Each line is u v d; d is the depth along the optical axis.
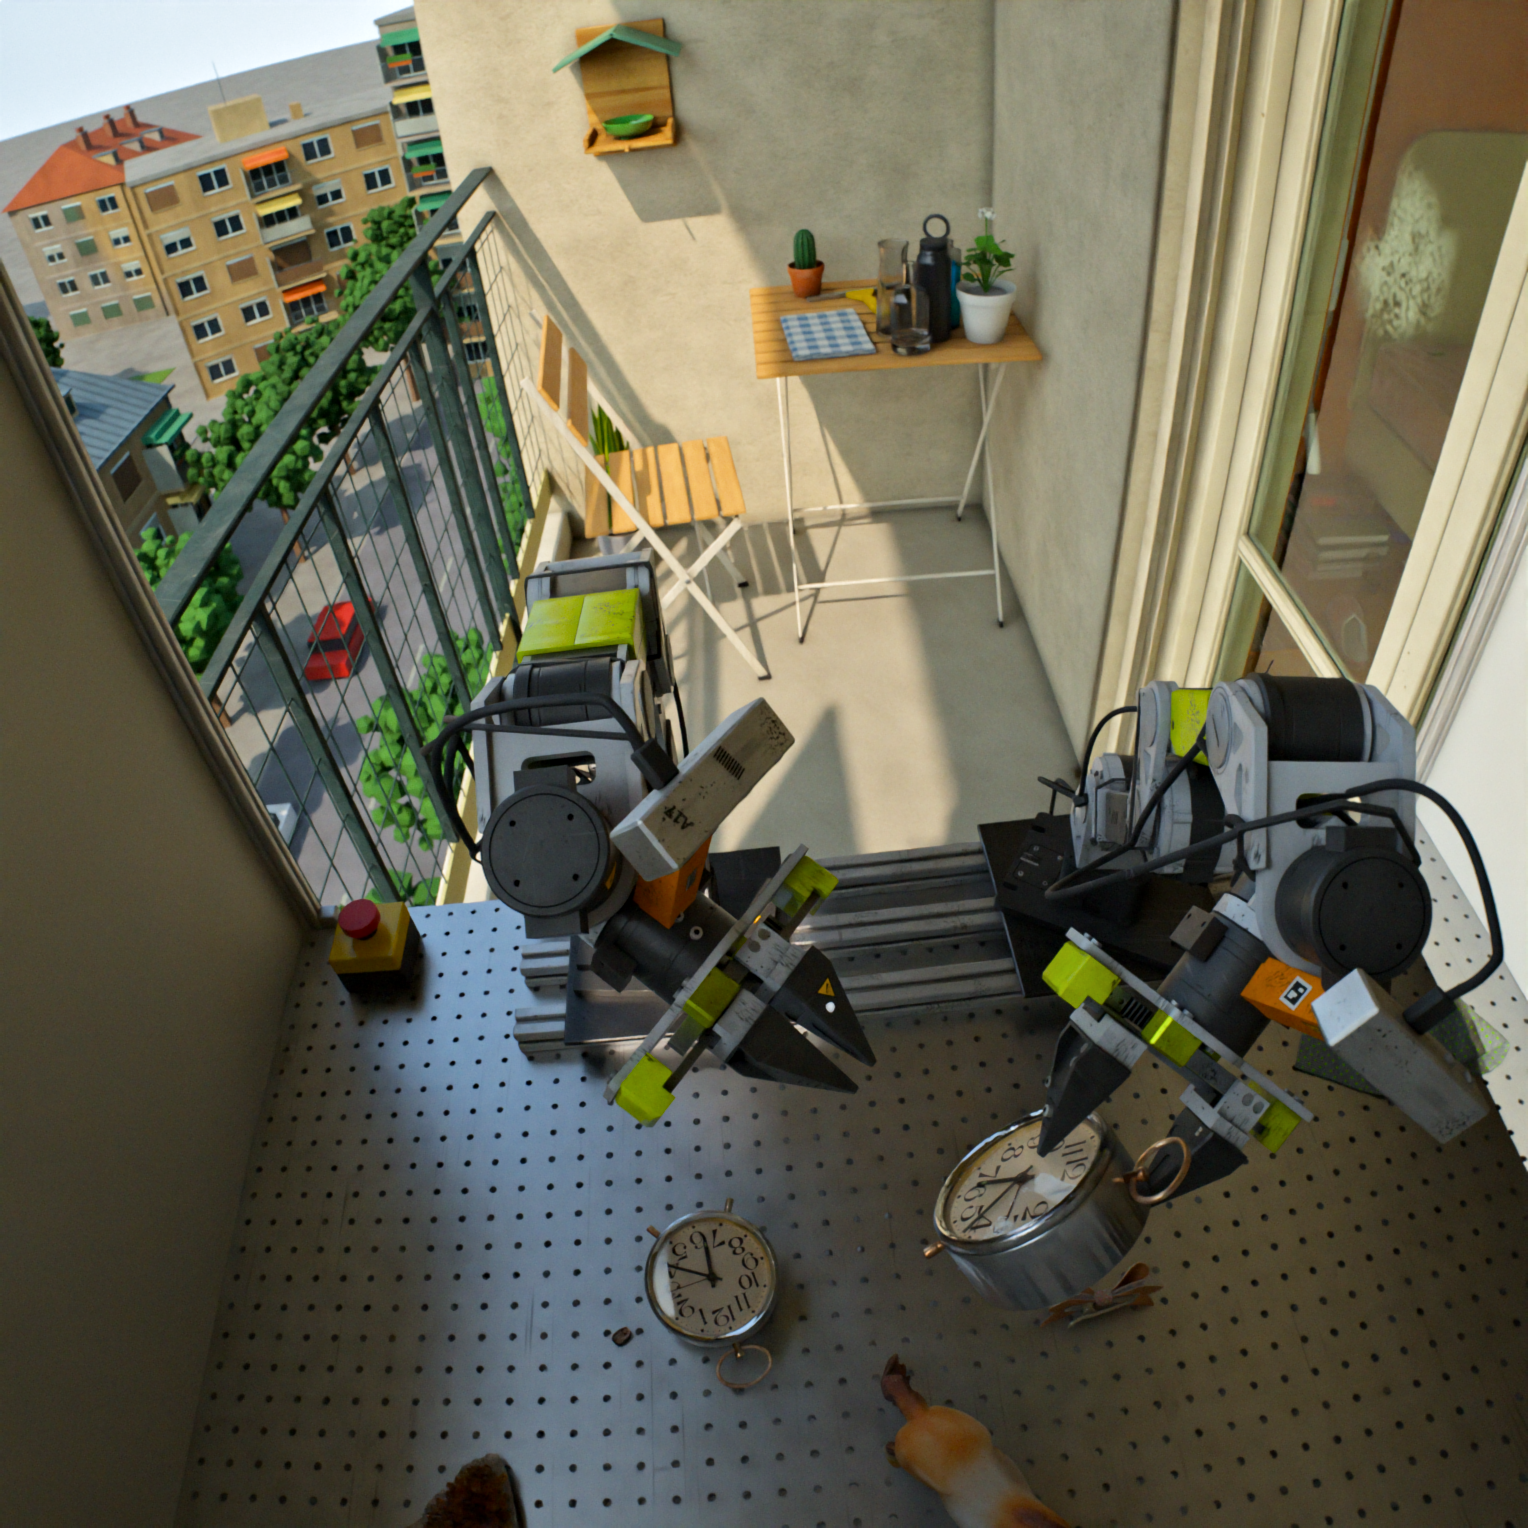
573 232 2.441
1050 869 0.988
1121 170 1.533
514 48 2.124
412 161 48.569
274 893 1.002
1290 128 1.232
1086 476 1.970
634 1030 0.909
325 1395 0.720
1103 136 1.584
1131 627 1.907
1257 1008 0.466
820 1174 0.837
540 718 0.523
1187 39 1.229
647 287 2.551
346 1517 0.653
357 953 0.969
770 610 2.719
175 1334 0.705
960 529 2.931
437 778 0.479
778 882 0.542
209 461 38.296
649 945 0.503
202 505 42.457
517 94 2.198
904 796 2.208
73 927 0.672
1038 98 1.900
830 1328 0.744
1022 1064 0.893
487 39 2.105
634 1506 0.657
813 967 0.512
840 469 2.936
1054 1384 0.696
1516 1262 0.705
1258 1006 0.461
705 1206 0.824
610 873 0.462
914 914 0.983
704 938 0.504
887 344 2.182
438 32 2.084
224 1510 0.655
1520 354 0.881
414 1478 0.674
